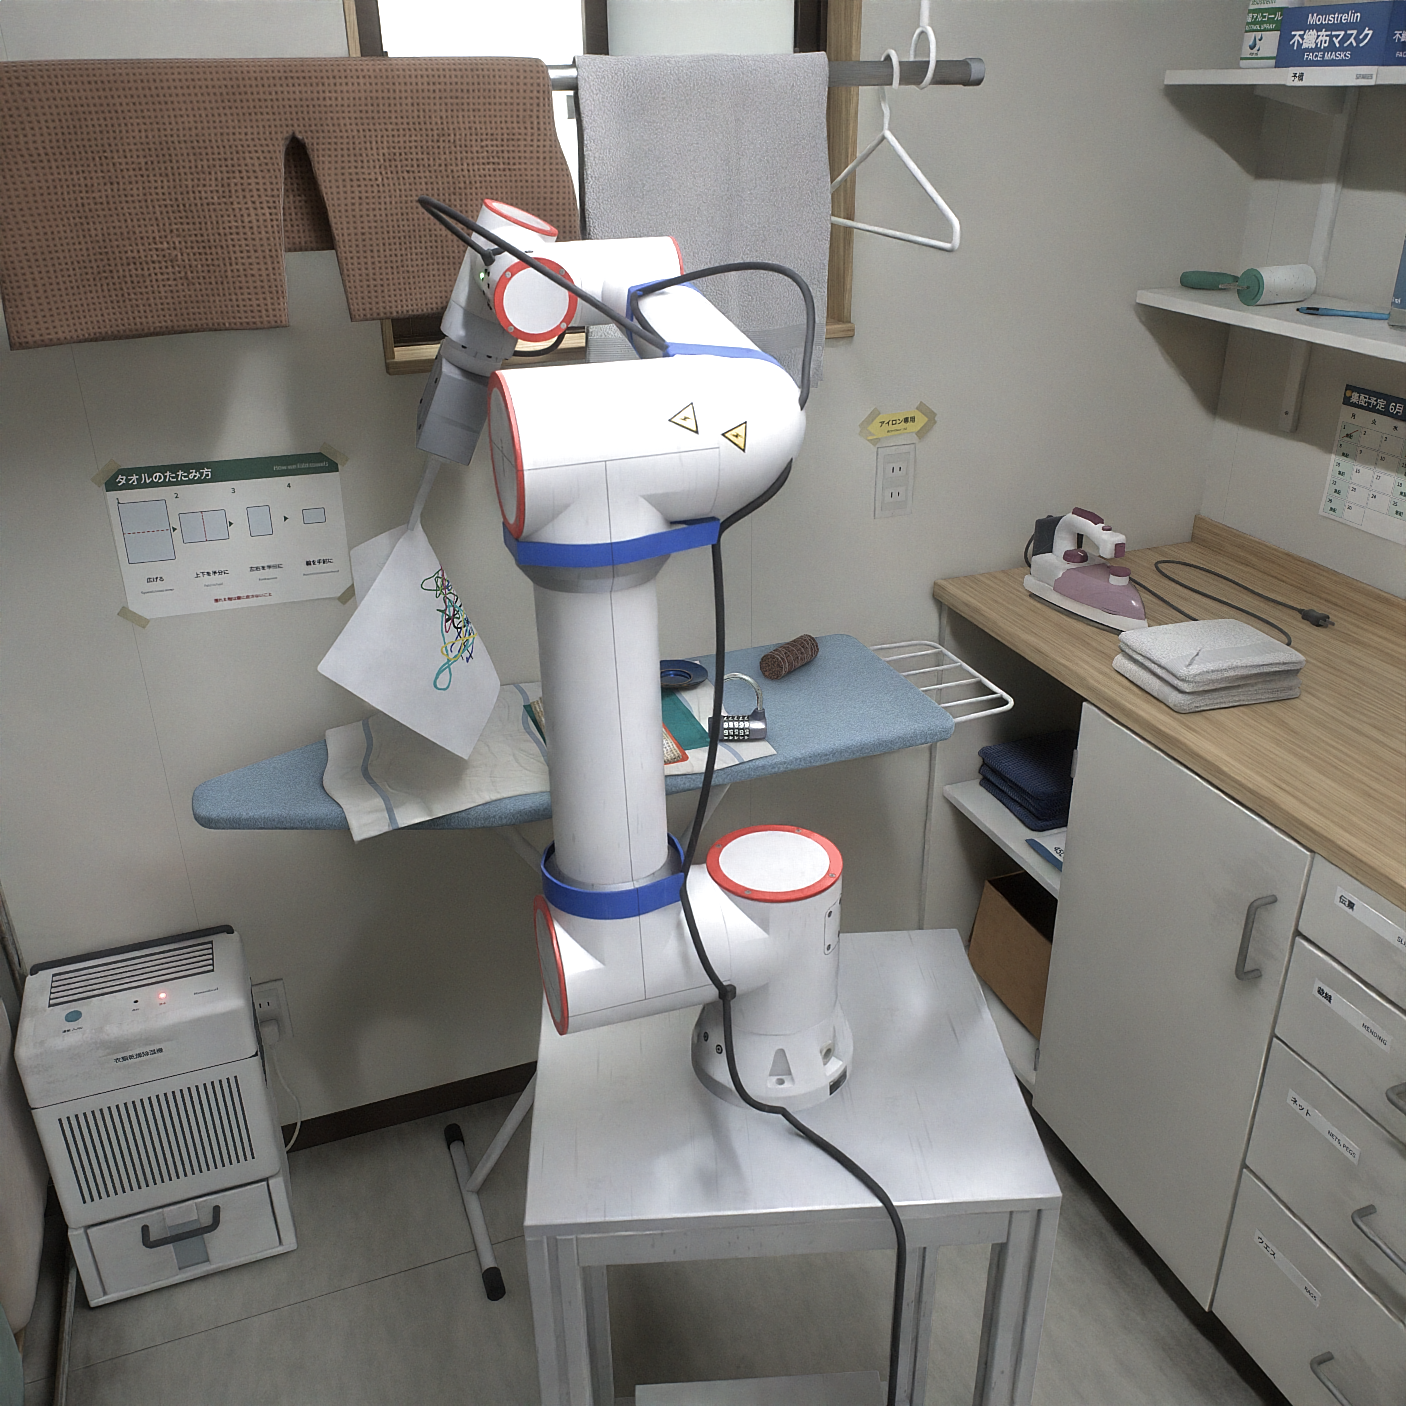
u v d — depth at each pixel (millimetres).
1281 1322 1662
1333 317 1826
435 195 1416
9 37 1461
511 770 1692
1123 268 2096
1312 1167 1561
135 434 1673
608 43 1772
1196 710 1726
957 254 1982
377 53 1694
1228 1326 1767
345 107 1349
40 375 1608
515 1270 1989
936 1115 1116
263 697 1876
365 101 1354
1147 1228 1910
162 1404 1795
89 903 1908
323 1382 1822
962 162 1925
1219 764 1601
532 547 894
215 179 1331
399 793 1641
